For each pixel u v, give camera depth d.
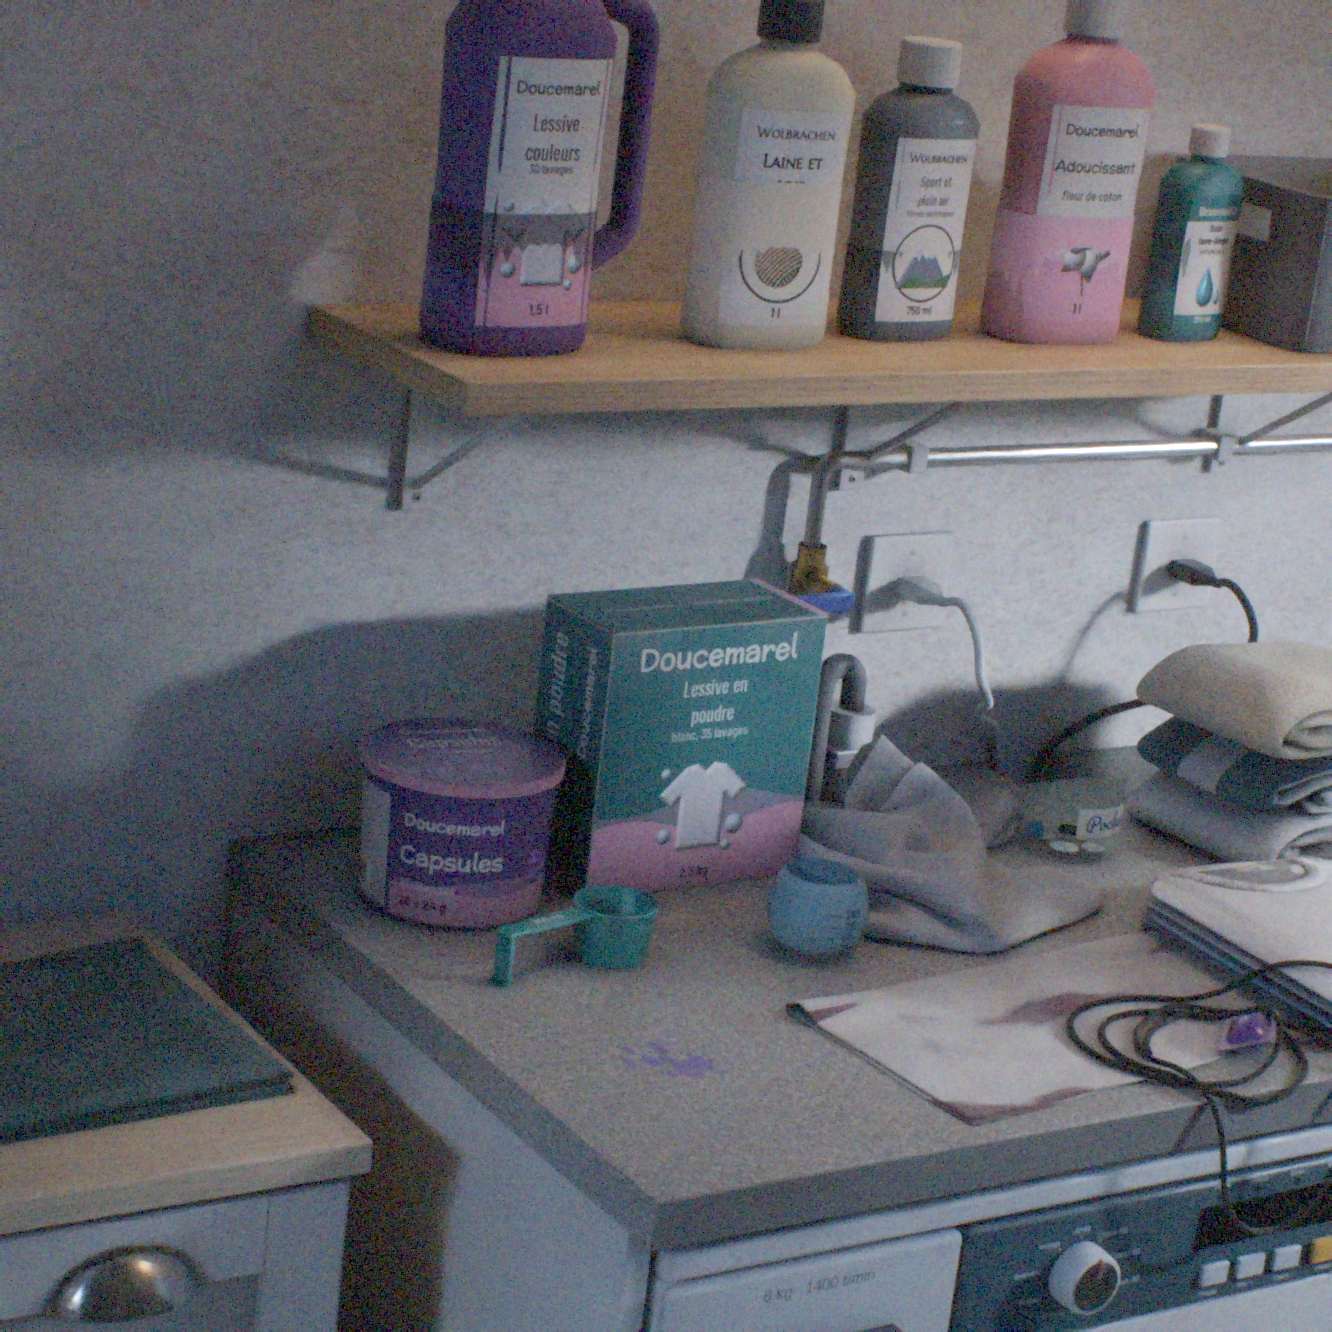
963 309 2.580
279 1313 2.056
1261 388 2.502
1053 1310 2.165
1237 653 2.673
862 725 2.649
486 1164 2.106
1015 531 2.741
